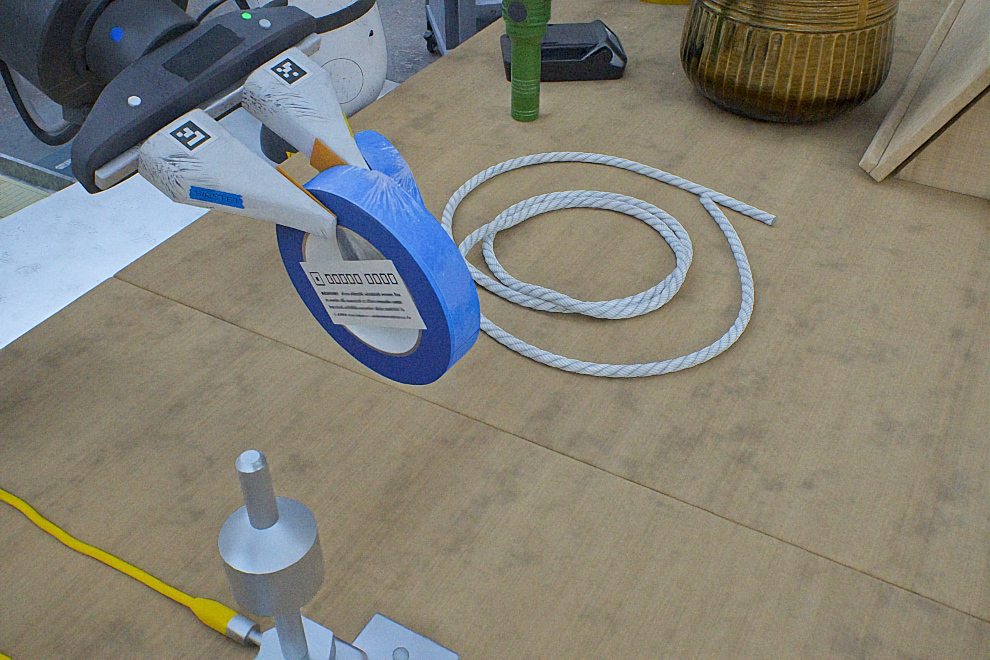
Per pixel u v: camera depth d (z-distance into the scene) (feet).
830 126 3.043
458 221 2.620
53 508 1.834
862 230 2.573
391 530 1.788
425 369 1.637
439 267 1.485
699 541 1.764
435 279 1.478
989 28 2.821
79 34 1.520
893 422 2.003
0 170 6.943
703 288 2.373
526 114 3.061
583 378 2.116
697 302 2.329
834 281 2.393
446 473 1.899
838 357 2.166
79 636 1.616
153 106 1.465
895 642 1.598
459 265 1.510
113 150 1.442
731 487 1.866
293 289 2.380
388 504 1.837
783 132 3.013
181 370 2.145
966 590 1.677
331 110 1.612
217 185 1.471
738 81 2.902
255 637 1.580
